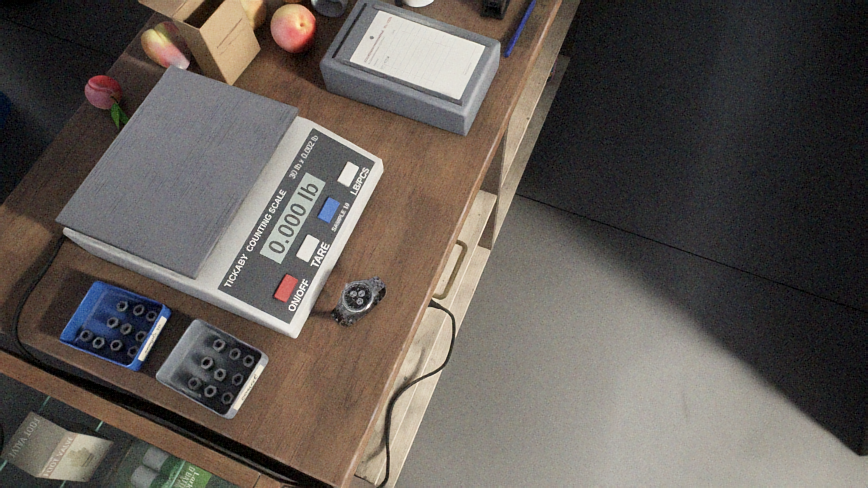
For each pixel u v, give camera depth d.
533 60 1.020
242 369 0.805
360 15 0.964
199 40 0.916
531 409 1.660
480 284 1.818
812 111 2.027
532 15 1.044
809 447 1.594
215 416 0.783
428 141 0.946
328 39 1.041
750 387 1.662
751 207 1.889
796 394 1.650
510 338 1.745
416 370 1.277
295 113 0.842
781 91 2.065
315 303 0.841
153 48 0.978
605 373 1.693
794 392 1.653
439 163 0.928
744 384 1.666
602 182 1.947
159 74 1.023
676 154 1.979
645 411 1.647
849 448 1.589
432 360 1.609
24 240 0.901
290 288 0.795
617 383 1.680
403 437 1.530
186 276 0.748
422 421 1.658
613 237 1.865
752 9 2.221
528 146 1.876
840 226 1.850
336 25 1.053
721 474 1.574
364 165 0.877
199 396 0.792
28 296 0.851
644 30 2.201
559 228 1.885
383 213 0.896
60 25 2.322
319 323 0.829
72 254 0.888
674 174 1.948
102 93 0.955
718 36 2.175
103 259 0.883
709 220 1.876
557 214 1.905
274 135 0.826
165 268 0.783
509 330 1.755
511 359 1.720
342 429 0.769
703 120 2.029
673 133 2.013
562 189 1.942
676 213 1.890
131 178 0.806
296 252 0.813
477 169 0.921
